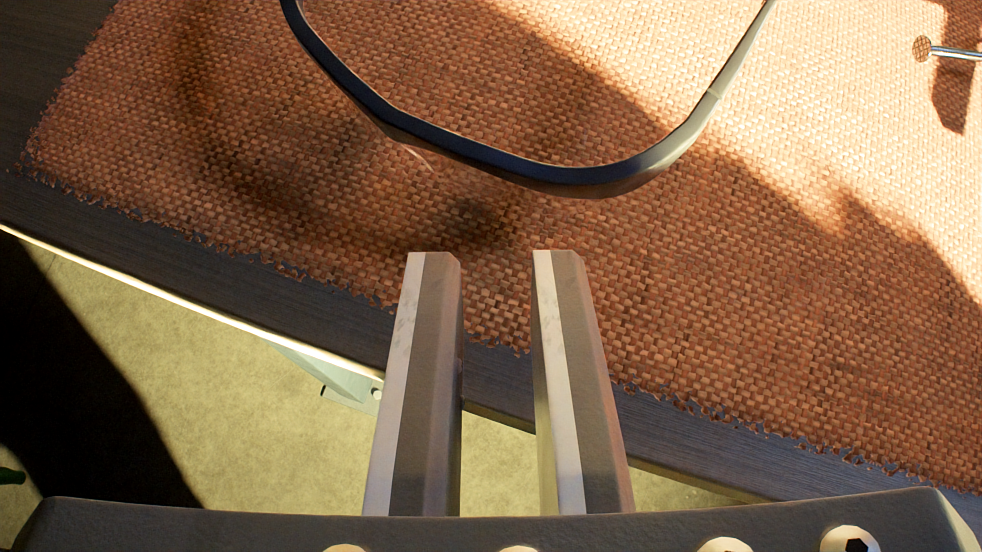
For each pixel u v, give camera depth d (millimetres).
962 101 264
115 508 57
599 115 255
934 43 275
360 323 229
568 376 87
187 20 270
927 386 221
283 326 228
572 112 255
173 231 239
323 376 823
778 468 214
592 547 54
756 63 266
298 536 55
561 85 259
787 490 211
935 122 259
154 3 273
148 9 272
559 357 90
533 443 1050
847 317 230
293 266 235
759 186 246
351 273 233
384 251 236
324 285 231
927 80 267
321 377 850
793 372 223
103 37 267
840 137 255
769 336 227
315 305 230
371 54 263
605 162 248
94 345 1088
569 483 72
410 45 265
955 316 230
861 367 224
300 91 257
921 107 262
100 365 1076
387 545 55
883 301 232
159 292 251
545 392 88
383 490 72
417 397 84
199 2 273
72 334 1093
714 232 240
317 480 1025
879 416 218
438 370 89
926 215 244
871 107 260
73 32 271
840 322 229
